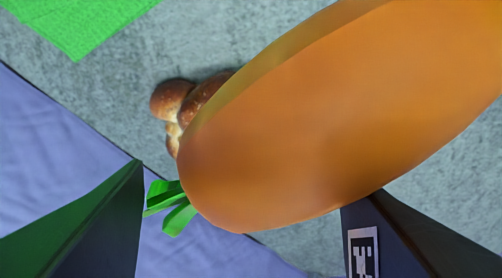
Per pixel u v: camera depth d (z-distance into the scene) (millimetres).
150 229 641
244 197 97
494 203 631
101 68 484
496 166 549
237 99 93
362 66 77
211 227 751
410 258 77
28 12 379
